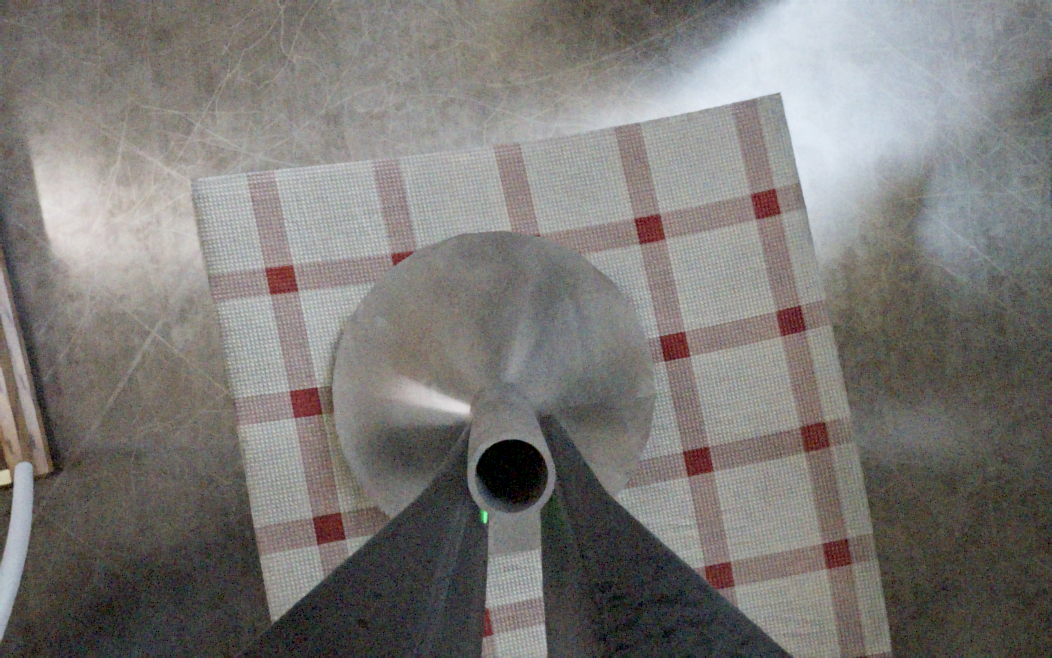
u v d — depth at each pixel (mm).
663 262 186
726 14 190
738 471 186
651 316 185
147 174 176
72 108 175
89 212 175
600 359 152
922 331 193
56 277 174
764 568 186
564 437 83
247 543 176
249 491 175
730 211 187
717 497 186
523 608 181
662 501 185
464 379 127
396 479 155
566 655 59
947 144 194
